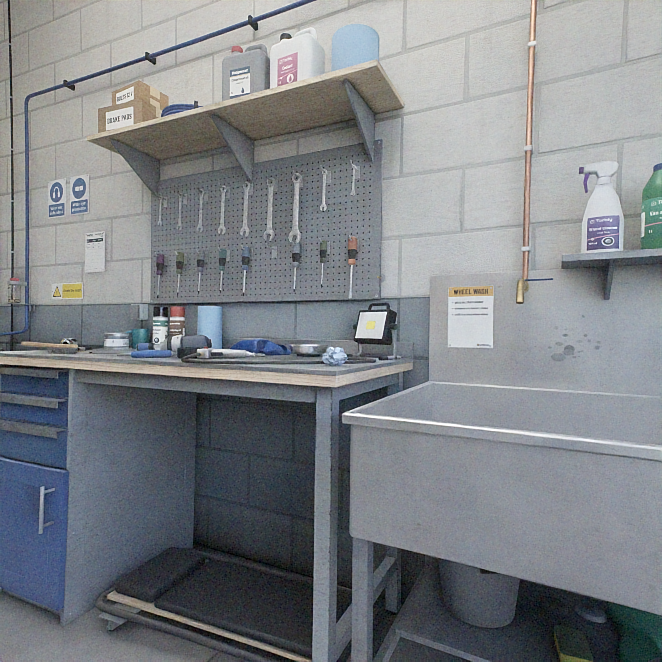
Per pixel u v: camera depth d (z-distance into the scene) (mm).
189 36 2143
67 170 2535
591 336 1390
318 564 1120
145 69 2272
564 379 1421
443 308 1588
